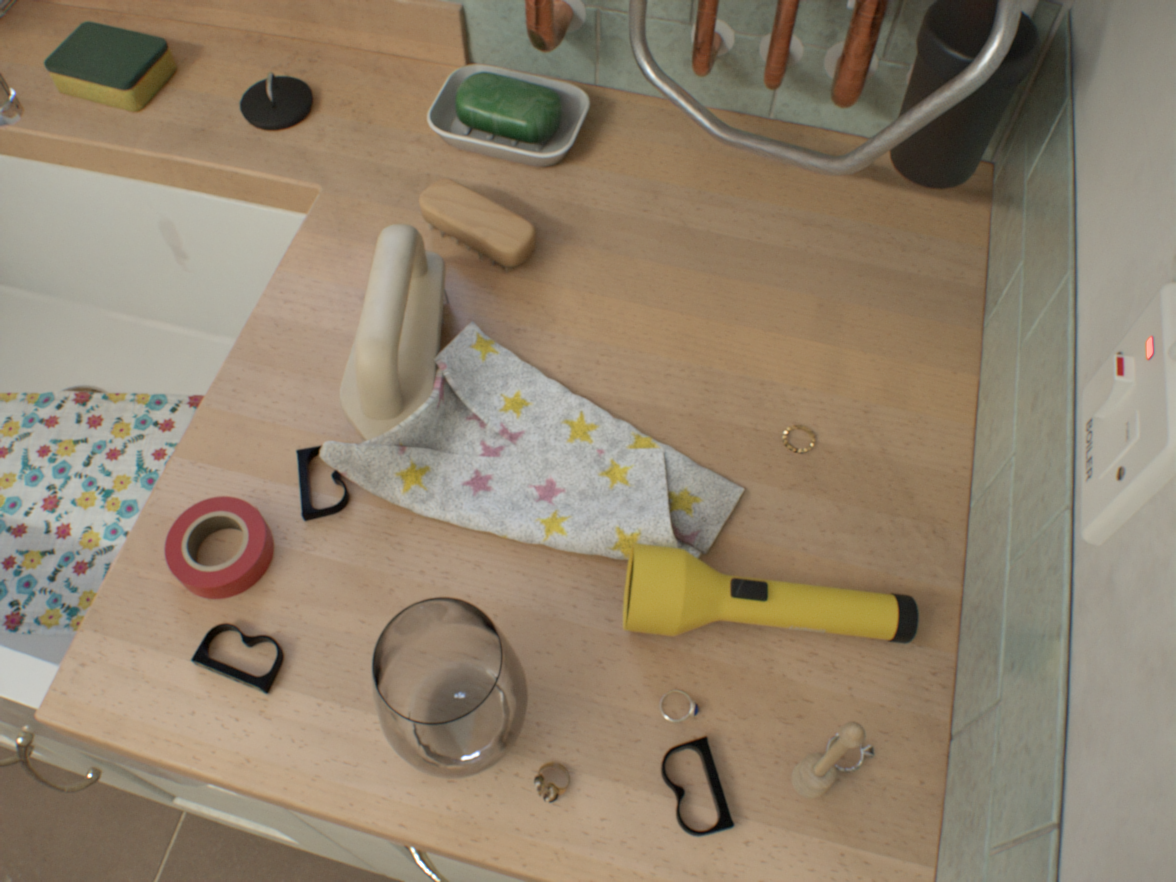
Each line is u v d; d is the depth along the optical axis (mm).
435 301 672
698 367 689
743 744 557
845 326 708
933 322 711
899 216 763
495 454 647
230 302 953
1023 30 570
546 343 699
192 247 890
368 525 625
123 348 1007
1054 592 453
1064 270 548
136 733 556
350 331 703
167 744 554
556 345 698
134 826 1372
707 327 707
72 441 946
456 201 722
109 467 933
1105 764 366
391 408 617
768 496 637
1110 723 371
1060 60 647
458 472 633
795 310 716
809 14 724
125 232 898
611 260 739
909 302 720
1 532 898
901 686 574
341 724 561
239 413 667
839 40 736
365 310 610
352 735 558
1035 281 601
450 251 742
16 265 1002
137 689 570
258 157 792
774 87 722
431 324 662
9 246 974
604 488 626
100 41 821
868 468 649
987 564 566
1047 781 406
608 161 792
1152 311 400
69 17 890
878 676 577
